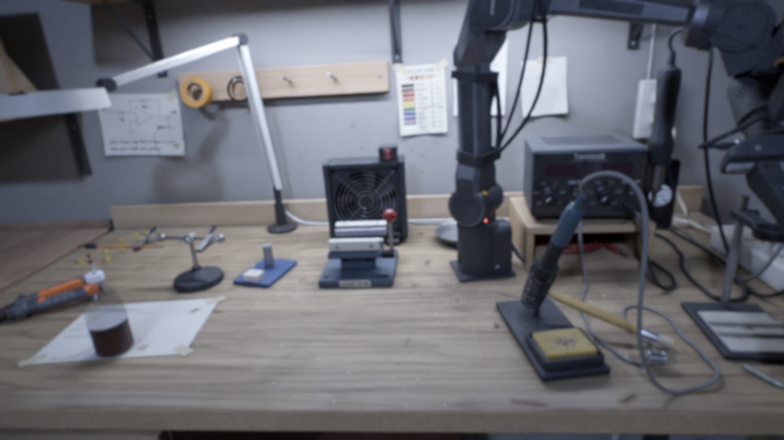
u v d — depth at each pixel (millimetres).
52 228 1133
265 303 717
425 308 675
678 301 653
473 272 752
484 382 516
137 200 1103
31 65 1015
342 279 749
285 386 529
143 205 1087
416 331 620
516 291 707
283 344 609
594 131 976
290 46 964
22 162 1092
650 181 762
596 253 792
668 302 652
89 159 1077
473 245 736
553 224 751
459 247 758
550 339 537
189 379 551
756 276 658
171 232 1060
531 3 570
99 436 546
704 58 916
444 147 1010
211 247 956
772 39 468
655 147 735
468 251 744
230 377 550
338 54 962
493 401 487
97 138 1059
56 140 1068
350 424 493
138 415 510
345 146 1025
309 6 936
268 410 495
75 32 985
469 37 629
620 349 558
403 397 501
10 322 706
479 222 708
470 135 688
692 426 463
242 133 1031
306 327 645
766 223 531
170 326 666
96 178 1092
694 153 977
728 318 586
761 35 471
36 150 1079
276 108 1008
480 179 697
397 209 901
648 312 631
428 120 990
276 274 795
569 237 501
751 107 482
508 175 1020
